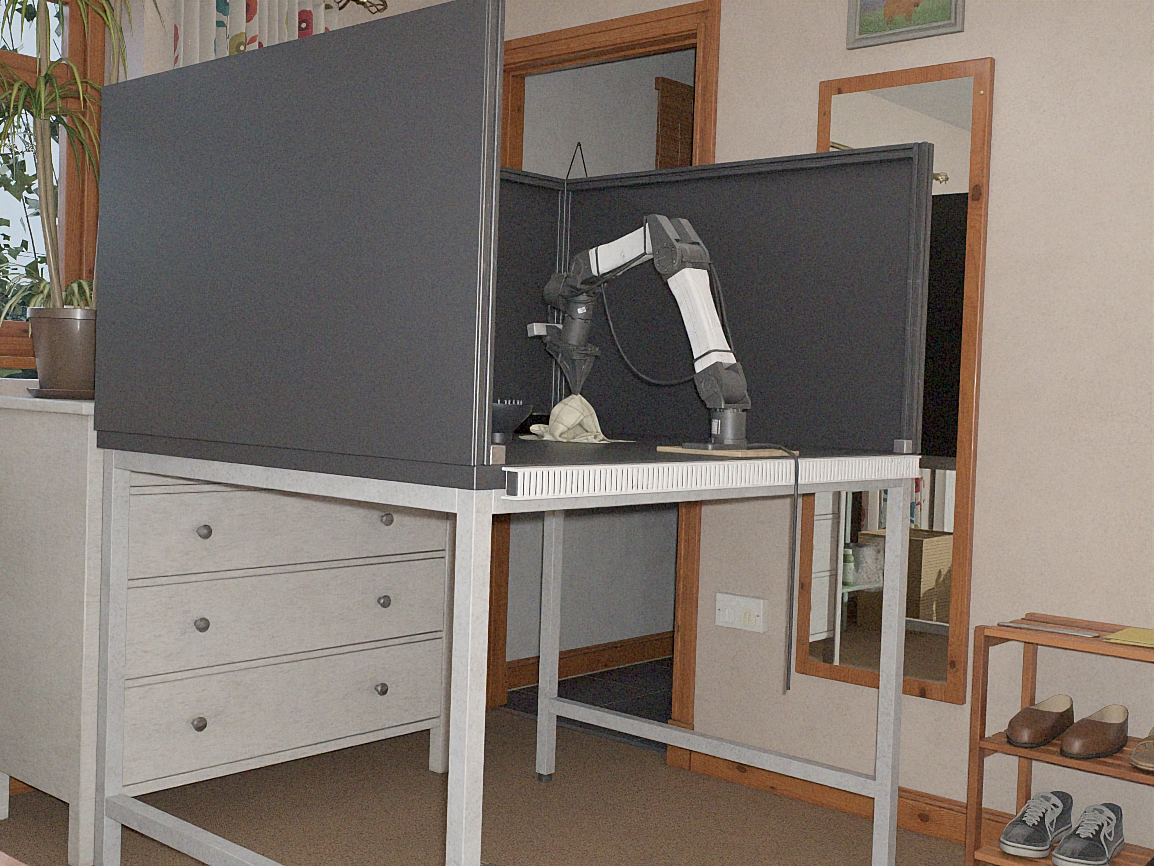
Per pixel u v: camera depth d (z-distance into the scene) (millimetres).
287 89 2096
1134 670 2822
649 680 4665
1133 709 2823
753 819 3186
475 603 1847
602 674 4735
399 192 1916
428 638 3415
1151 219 2797
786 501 3392
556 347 2748
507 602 4233
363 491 1997
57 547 2780
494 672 4179
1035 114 2962
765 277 3023
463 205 1826
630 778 3484
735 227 3078
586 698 4363
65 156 3432
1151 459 2798
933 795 3118
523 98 4177
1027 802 2808
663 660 5017
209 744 2940
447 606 3457
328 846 2902
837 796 3275
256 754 3035
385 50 1937
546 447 2432
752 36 3459
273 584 3047
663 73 4927
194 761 2914
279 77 2110
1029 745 2662
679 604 3598
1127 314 2830
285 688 3087
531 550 4515
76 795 2722
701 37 3547
